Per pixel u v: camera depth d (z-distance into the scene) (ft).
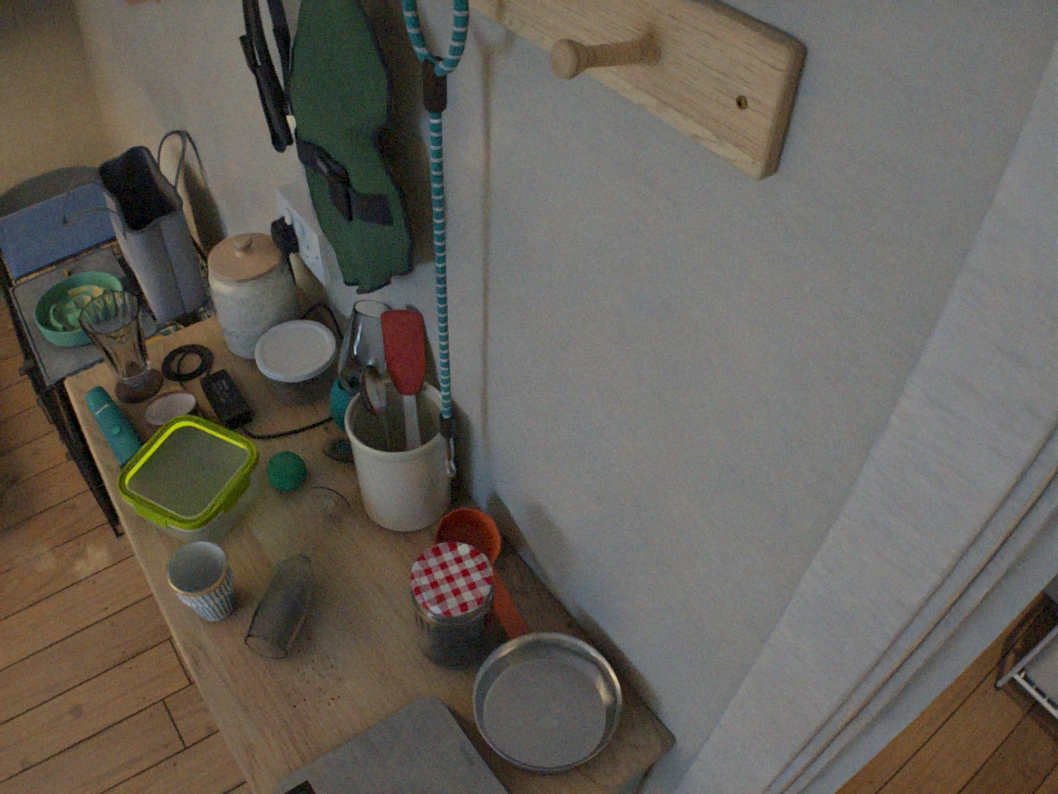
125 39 6.246
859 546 1.634
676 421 2.098
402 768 2.737
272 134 3.320
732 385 1.854
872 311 1.436
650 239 1.880
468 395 3.171
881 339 1.444
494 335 2.765
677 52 1.483
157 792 5.171
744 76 1.379
